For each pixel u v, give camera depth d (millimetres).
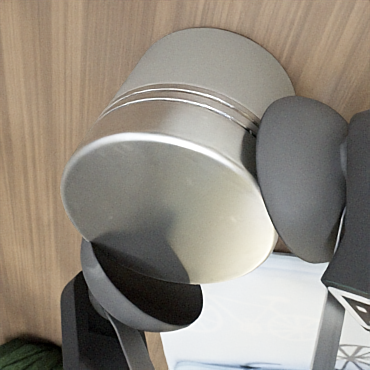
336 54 128
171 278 120
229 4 122
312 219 94
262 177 93
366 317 87
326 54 129
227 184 96
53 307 236
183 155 92
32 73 144
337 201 96
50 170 171
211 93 103
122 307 109
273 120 98
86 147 94
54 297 230
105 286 109
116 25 130
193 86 103
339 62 130
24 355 247
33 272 217
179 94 100
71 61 139
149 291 136
